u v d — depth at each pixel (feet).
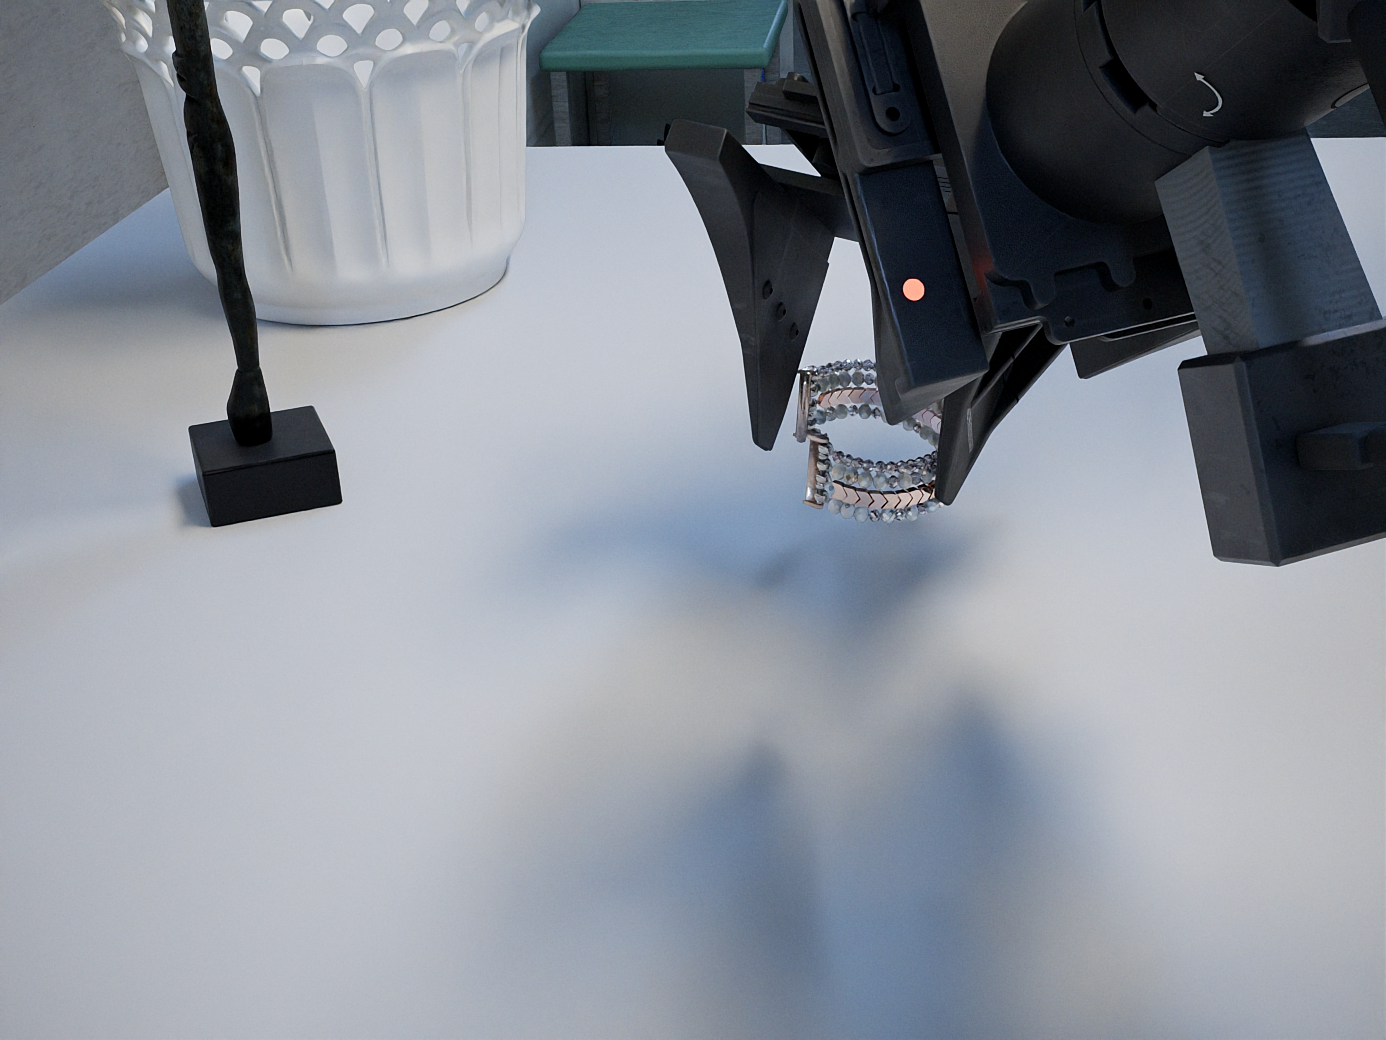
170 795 1.666
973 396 1.833
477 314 2.852
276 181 2.680
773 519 2.136
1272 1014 1.342
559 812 1.613
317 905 1.508
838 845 1.551
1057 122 1.206
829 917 1.464
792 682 1.798
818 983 1.393
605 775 1.663
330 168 2.663
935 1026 1.345
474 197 2.799
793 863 1.531
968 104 1.287
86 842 1.605
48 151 5.099
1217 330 1.158
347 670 1.858
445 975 1.421
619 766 1.676
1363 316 1.136
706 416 2.432
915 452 2.294
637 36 9.662
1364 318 1.135
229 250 2.101
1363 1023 1.330
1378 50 0.905
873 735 1.705
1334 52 0.987
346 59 2.565
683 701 1.774
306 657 1.886
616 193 3.456
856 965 1.410
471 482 2.270
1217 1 1.005
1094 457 2.256
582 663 1.850
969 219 1.295
